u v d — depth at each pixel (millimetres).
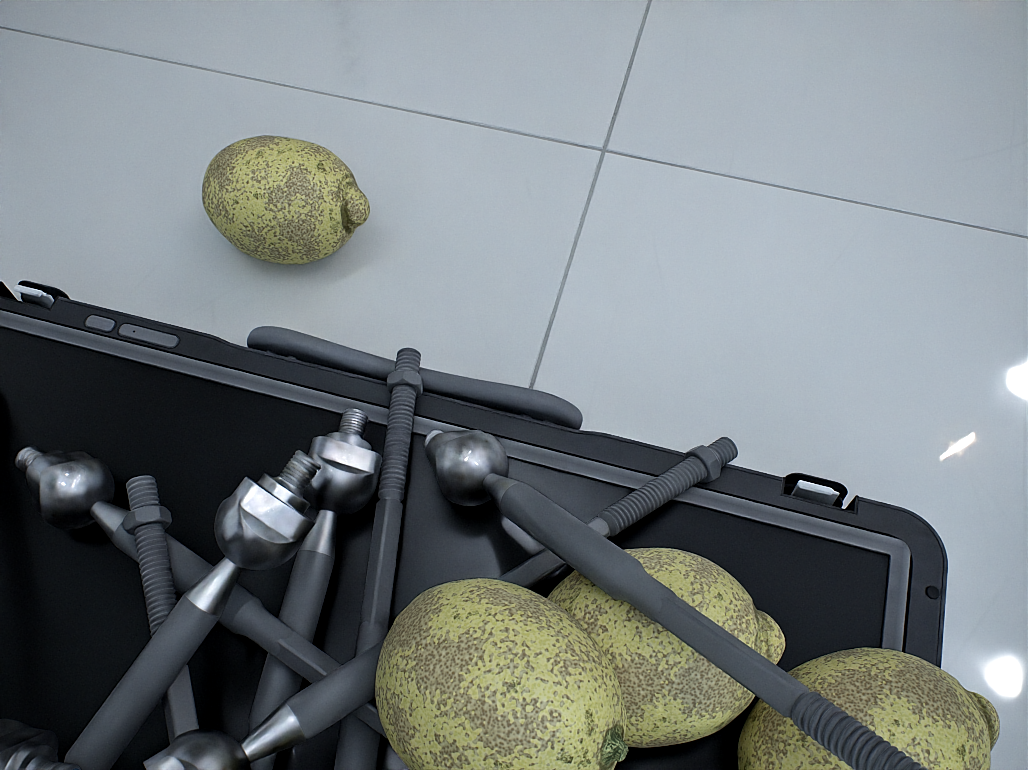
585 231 585
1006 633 466
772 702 286
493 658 297
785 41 663
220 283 569
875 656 350
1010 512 496
